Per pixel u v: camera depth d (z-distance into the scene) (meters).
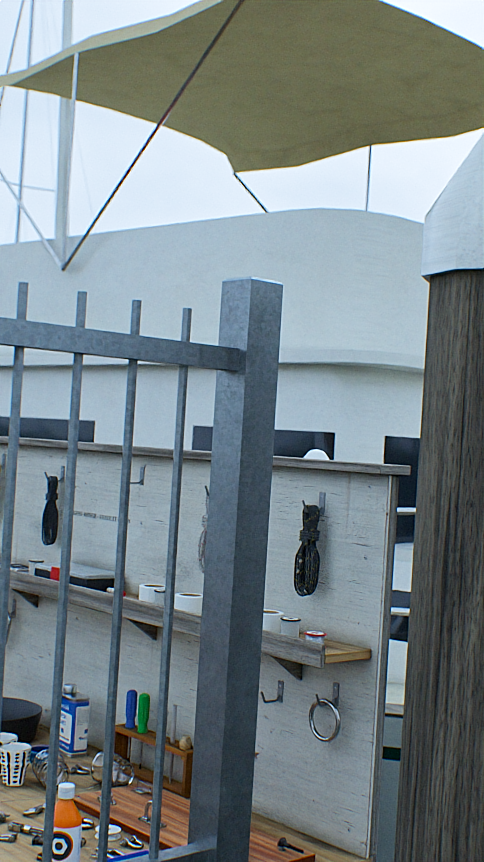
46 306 6.727
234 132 8.618
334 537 2.687
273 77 7.457
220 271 5.768
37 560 3.497
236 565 2.080
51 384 6.397
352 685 2.622
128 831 2.639
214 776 2.084
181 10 5.979
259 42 6.713
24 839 2.560
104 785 1.948
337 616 2.667
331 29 6.462
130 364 1.956
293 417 5.032
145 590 3.025
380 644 2.574
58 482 3.559
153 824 2.020
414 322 5.615
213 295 5.801
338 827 2.631
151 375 5.778
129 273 6.233
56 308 6.663
